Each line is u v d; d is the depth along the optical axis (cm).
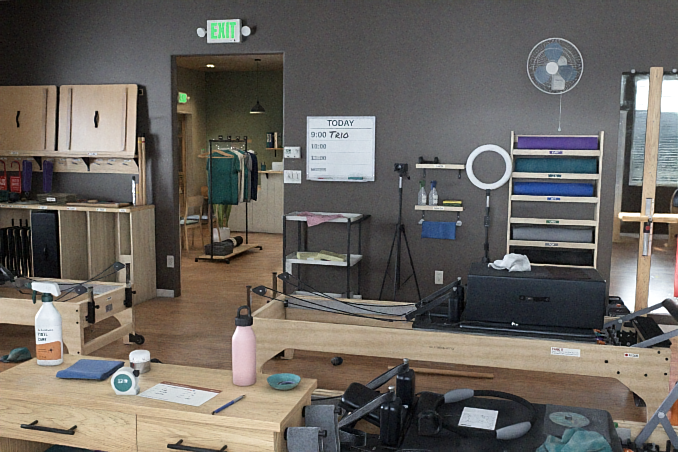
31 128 666.5
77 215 659.5
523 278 376.6
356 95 592.6
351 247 609.6
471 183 576.3
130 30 640.1
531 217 567.0
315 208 614.0
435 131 578.9
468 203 578.8
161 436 183.6
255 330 408.3
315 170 608.9
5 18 672.9
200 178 1346.4
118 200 664.2
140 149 636.3
